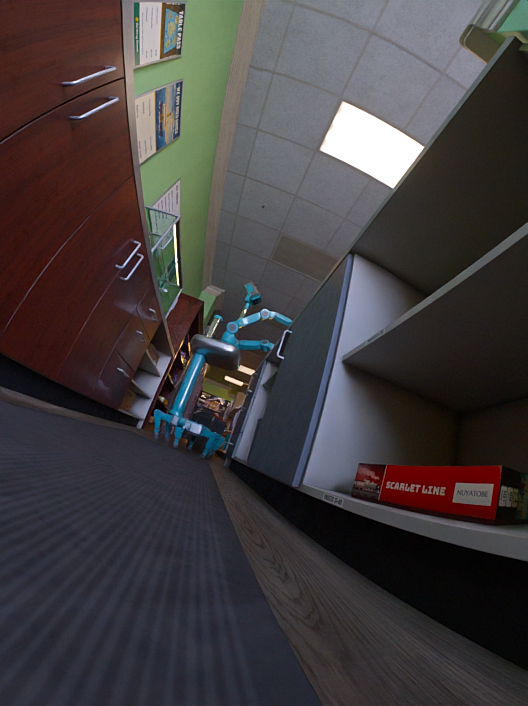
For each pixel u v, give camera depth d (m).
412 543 0.246
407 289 0.851
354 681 0.079
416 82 1.118
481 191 0.458
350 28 0.910
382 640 0.125
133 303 1.276
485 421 0.615
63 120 0.340
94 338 0.996
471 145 0.374
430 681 0.070
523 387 0.464
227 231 3.348
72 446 0.440
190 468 1.033
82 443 0.518
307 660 0.099
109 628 0.077
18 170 0.313
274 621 0.139
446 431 0.695
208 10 0.685
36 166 0.352
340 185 2.264
